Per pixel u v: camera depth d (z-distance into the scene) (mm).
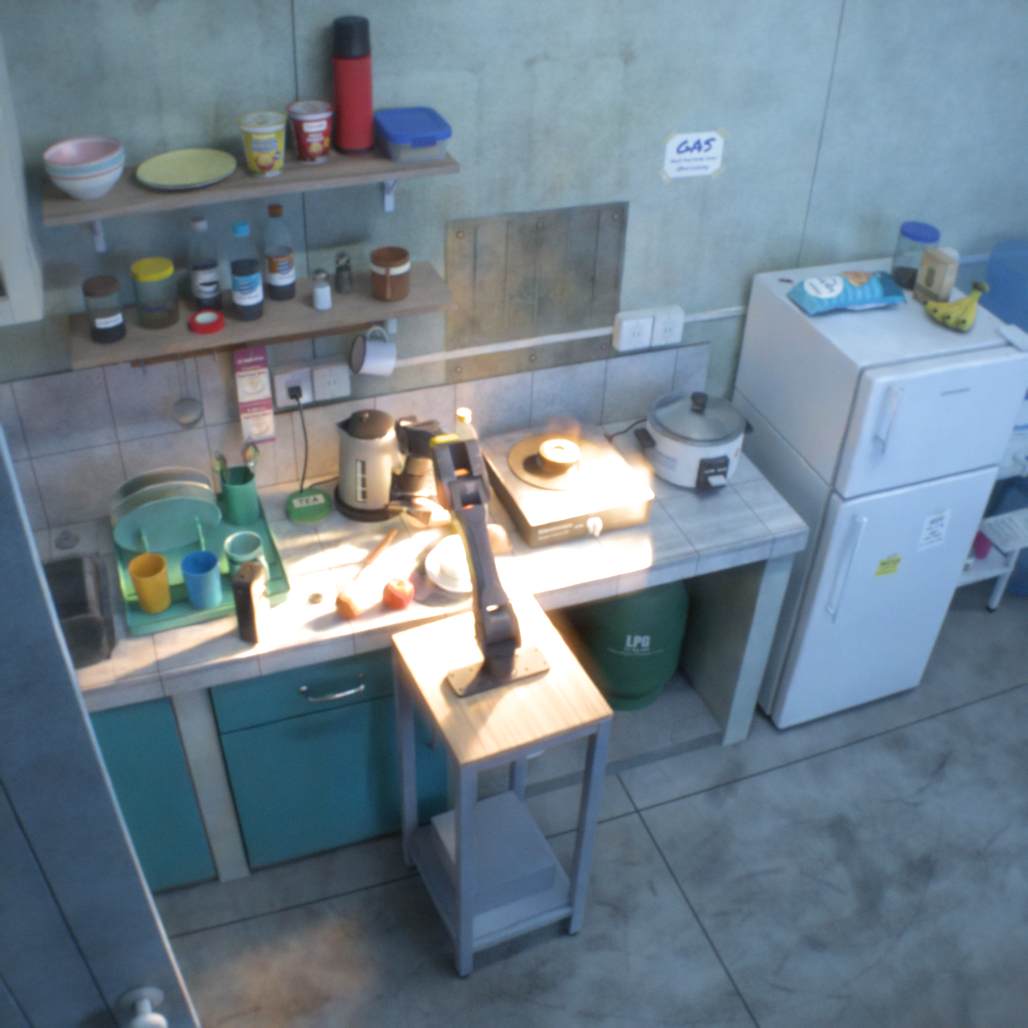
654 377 2872
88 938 1290
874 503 2624
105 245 2163
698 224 2646
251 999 2426
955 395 2497
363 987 2468
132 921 1301
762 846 2819
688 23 2316
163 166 2053
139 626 2240
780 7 2364
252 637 2215
